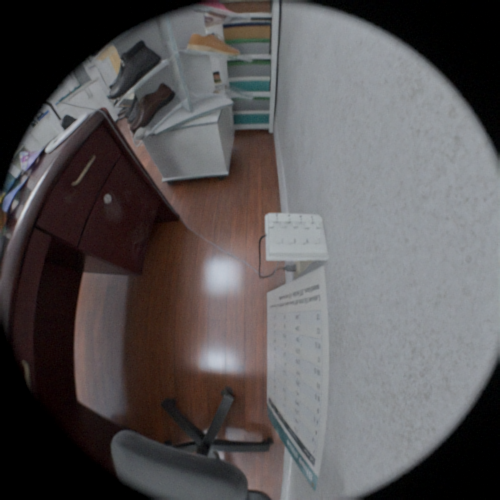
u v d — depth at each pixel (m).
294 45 0.360
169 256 0.935
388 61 0.081
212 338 0.787
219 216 1.016
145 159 1.266
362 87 0.146
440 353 0.081
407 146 0.113
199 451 0.313
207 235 0.974
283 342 0.581
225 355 0.759
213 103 0.693
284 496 0.358
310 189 0.471
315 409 0.314
